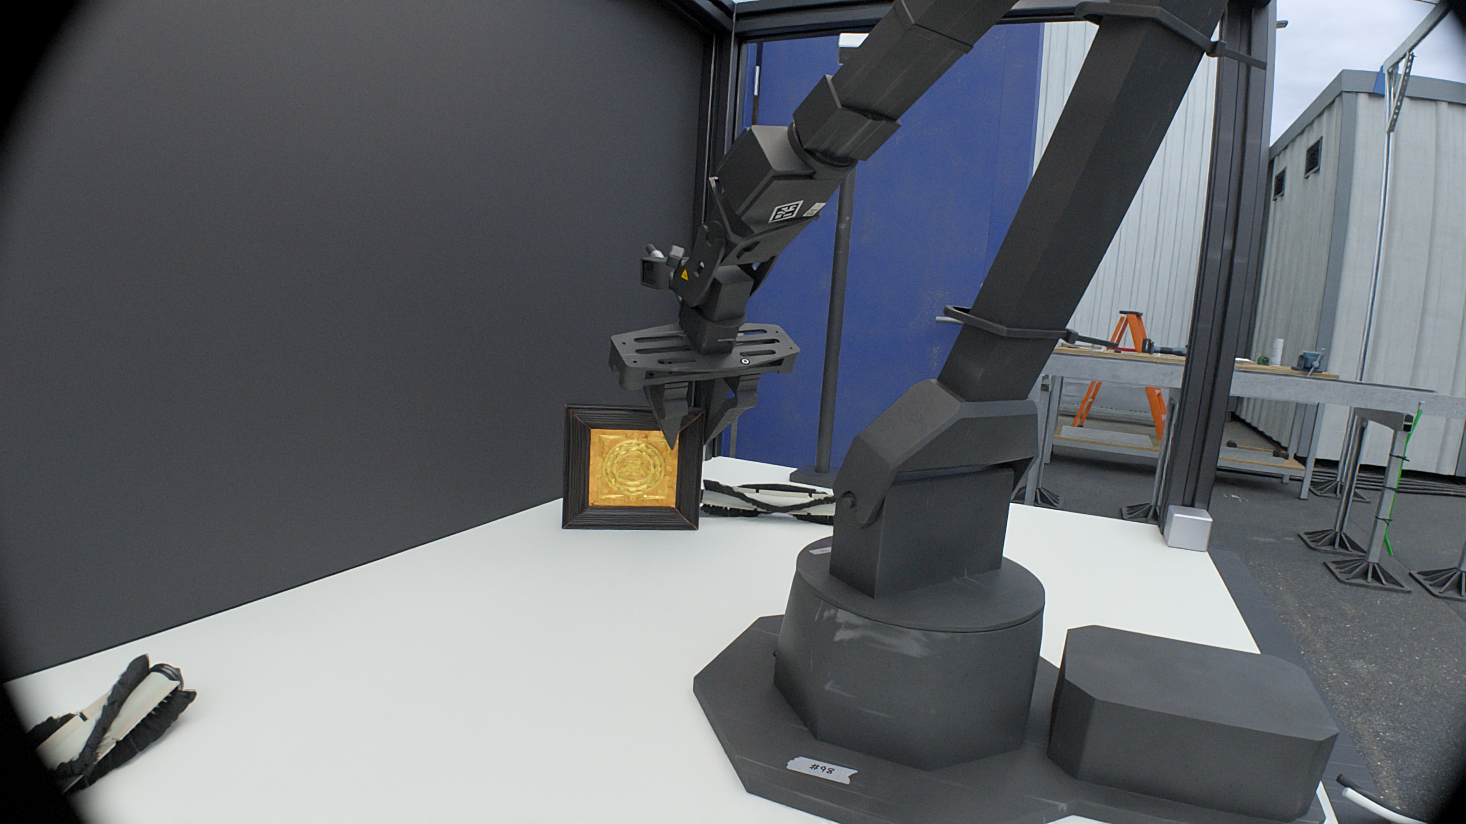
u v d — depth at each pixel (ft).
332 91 1.389
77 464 1.049
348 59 1.406
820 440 2.681
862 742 1.007
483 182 1.818
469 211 1.790
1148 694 0.943
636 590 1.609
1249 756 0.853
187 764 0.860
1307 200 19.189
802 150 1.273
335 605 1.406
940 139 6.344
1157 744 0.903
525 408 2.087
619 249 2.404
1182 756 0.890
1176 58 0.775
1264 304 23.183
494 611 1.451
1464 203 14.913
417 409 1.729
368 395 1.594
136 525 1.152
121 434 1.115
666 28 2.460
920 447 0.962
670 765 0.998
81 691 0.964
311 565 1.503
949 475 1.080
